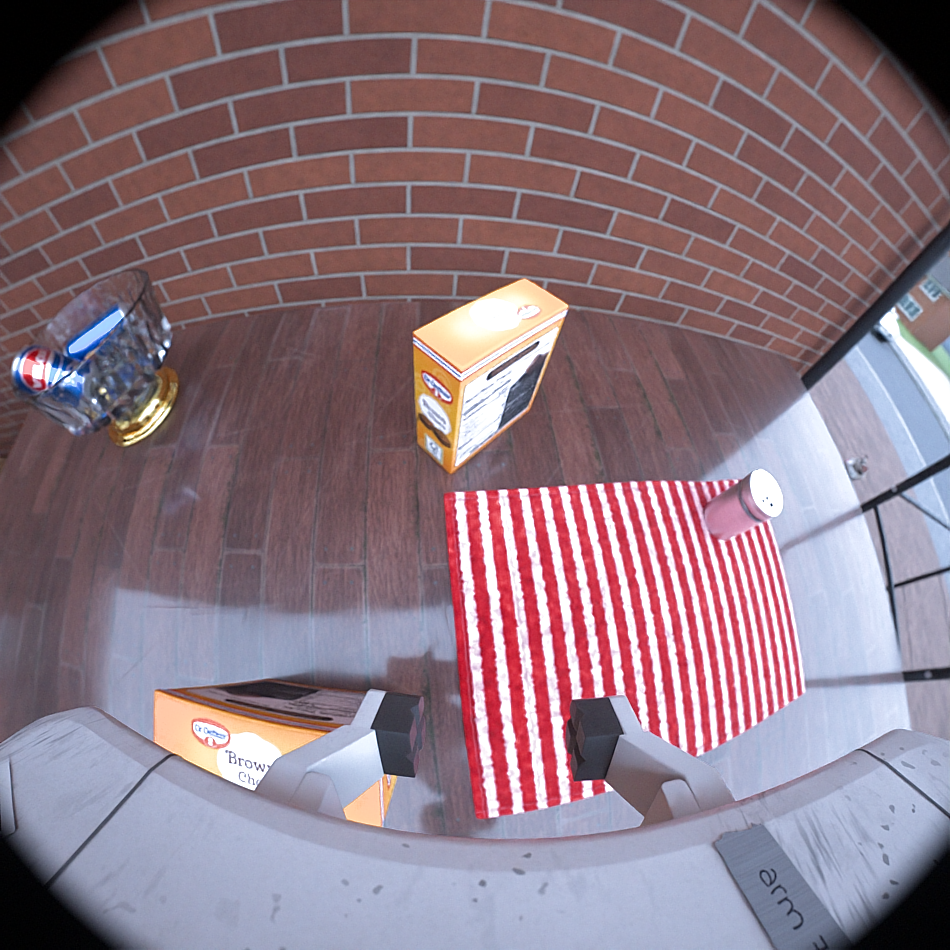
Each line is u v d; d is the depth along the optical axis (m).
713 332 0.937
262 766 0.132
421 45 0.290
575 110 0.407
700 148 0.436
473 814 0.260
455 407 0.312
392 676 0.319
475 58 0.319
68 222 0.333
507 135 0.461
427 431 0.394
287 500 0.386
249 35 0.210
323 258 0.666
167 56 0.187
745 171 0.456
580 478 0.448
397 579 0.365
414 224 0.629
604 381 0.533
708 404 0.552
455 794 0.269
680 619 0.373
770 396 0.607
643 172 0.514
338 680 0.309
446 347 0.276
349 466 0.416
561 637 0.353
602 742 0.065
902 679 0.339
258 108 0.326
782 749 0.296
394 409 0.460
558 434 0.474
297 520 0.377
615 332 0.598
